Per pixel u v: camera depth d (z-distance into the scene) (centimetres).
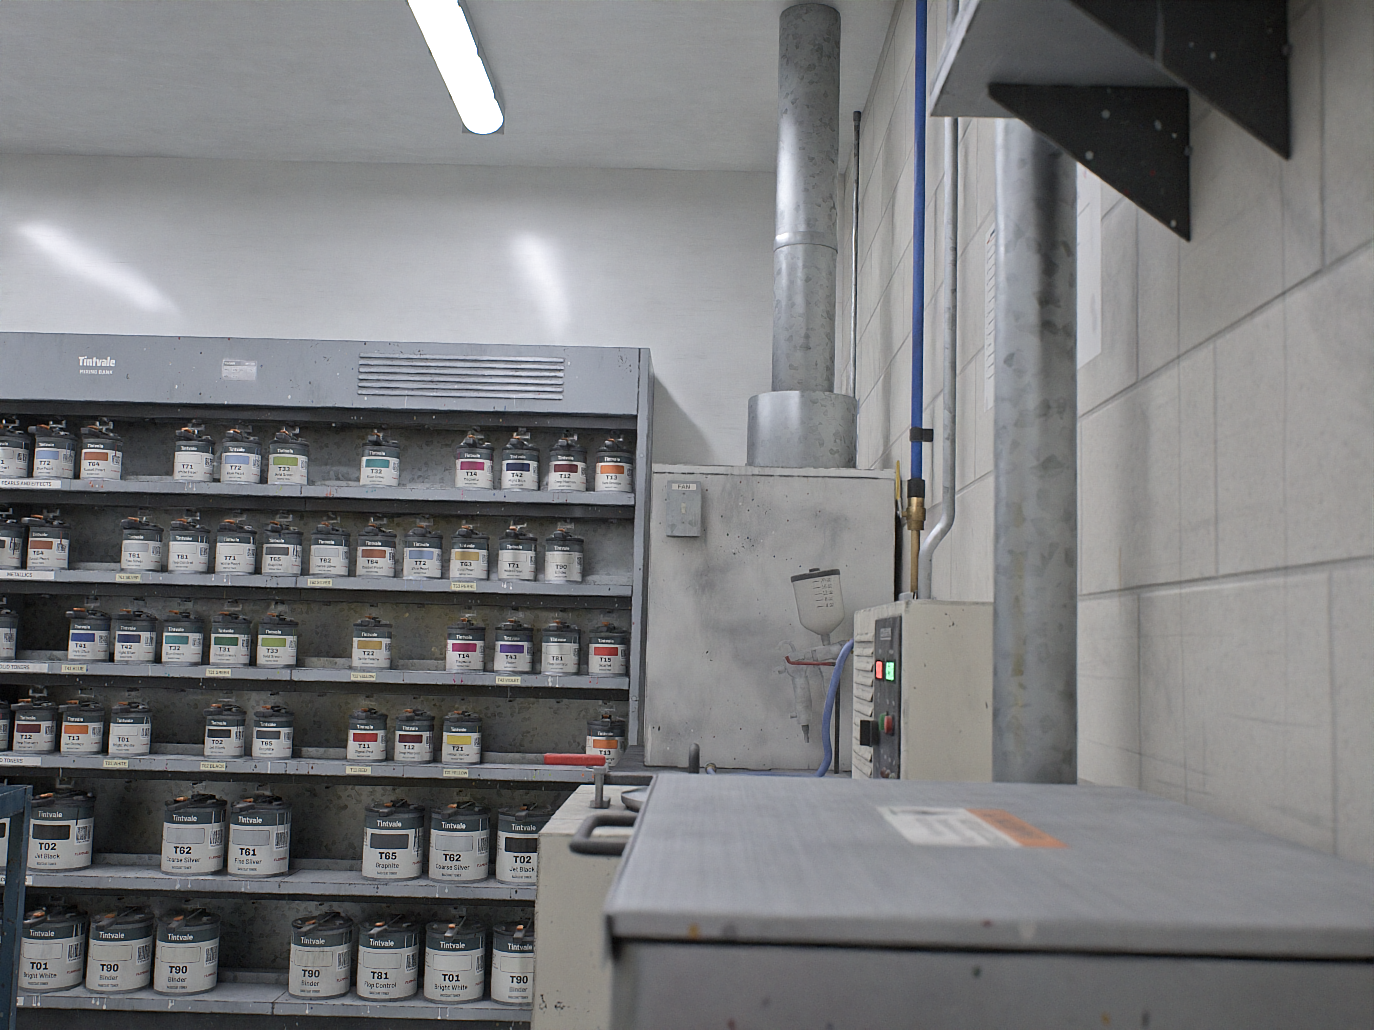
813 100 324.5
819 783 121.0
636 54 360.3
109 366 400.8
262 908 423.4
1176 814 104.3
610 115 402.4
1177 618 121.7
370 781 396.5
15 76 385.5
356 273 444.1
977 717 170.1
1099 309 148.4
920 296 258.9
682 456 437.8
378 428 437.9
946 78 121.2
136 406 404.6
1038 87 121.7
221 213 446.3
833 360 322.8
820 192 322.7
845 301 432.3
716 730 286.8
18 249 445.5
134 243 445.5
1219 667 111.5
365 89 388.1
